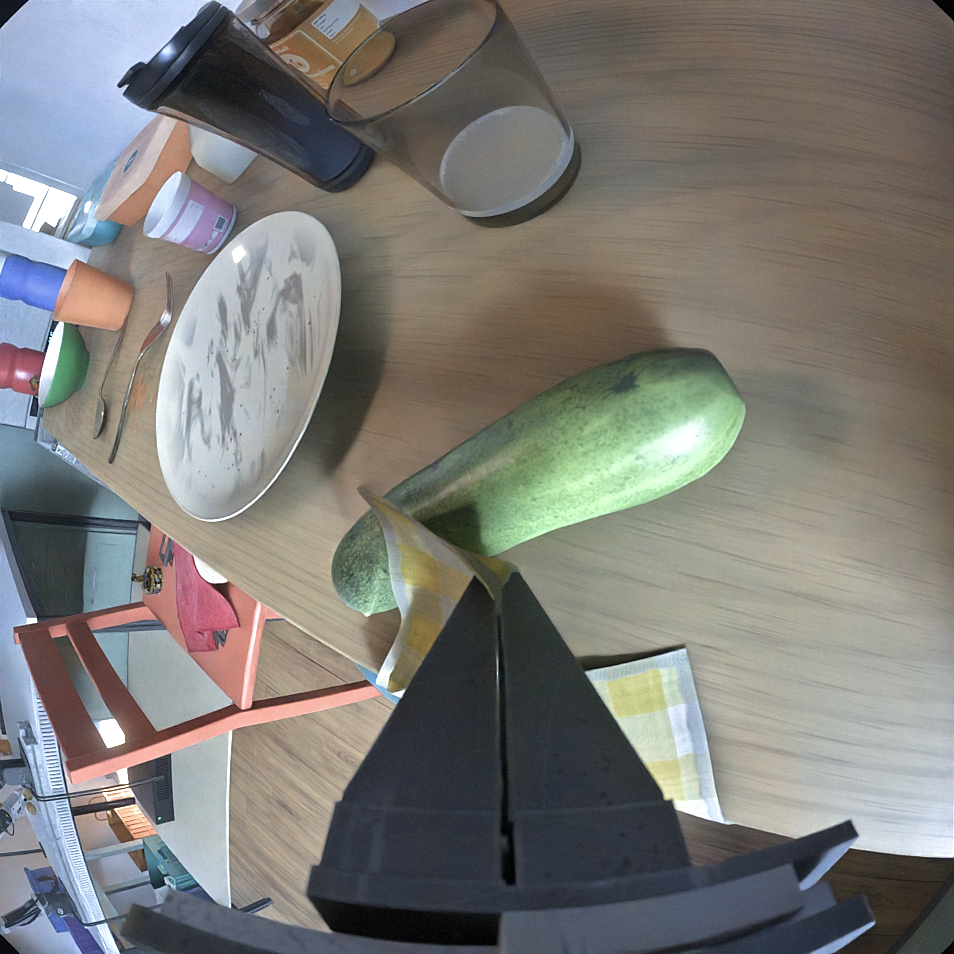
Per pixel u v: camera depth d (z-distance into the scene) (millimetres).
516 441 155
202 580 709
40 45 232
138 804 1773
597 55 203
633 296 186
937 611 118
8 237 1063
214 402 308
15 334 1248
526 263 210
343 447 250
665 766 154
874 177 135
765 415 158
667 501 173
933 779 104
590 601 182
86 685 1786
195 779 1461
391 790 70
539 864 55
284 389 270
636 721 164
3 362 503
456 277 228
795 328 154
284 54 254
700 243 173
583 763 76
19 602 789
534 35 225
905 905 544
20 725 764
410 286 241
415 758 77
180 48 137
